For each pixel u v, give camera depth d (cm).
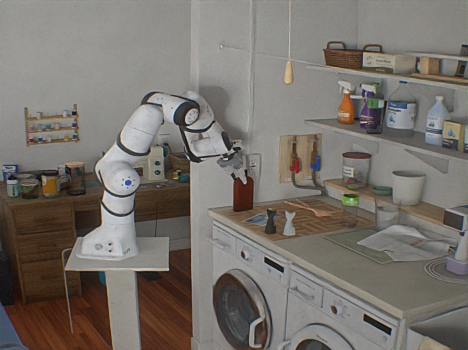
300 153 312.3
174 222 471.4
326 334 222.6
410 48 280.4
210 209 296.6
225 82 286.2
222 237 290.8
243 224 274.9
